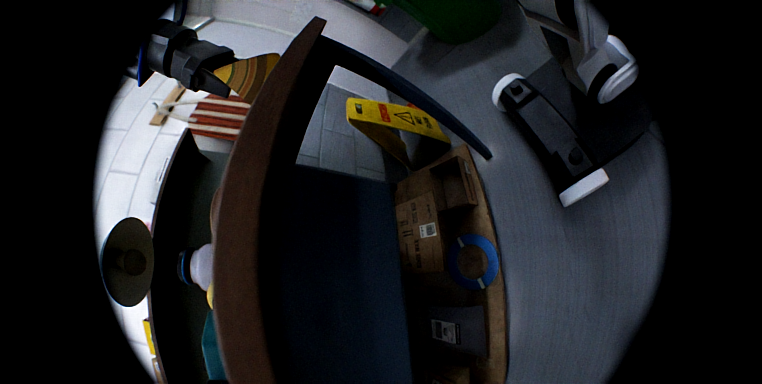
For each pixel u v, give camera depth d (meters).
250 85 0.151
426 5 0.581
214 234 0.063
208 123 0.451
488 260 0.526
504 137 0.676
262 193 0.087
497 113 0.699
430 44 1.113
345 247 0.130
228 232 0.068
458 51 0.879
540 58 0.448
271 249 0.096
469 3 0.497
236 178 0.078
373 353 0.108
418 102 0.415
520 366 0.411
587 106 0.257
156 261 0.194
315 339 0.090
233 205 0.074
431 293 0.726
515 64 0.571
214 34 0.540
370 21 1.066
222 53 0.126
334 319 0.104
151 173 0.285
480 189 0.599
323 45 0.235
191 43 0.080
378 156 1.113
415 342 0.741
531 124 0.432
